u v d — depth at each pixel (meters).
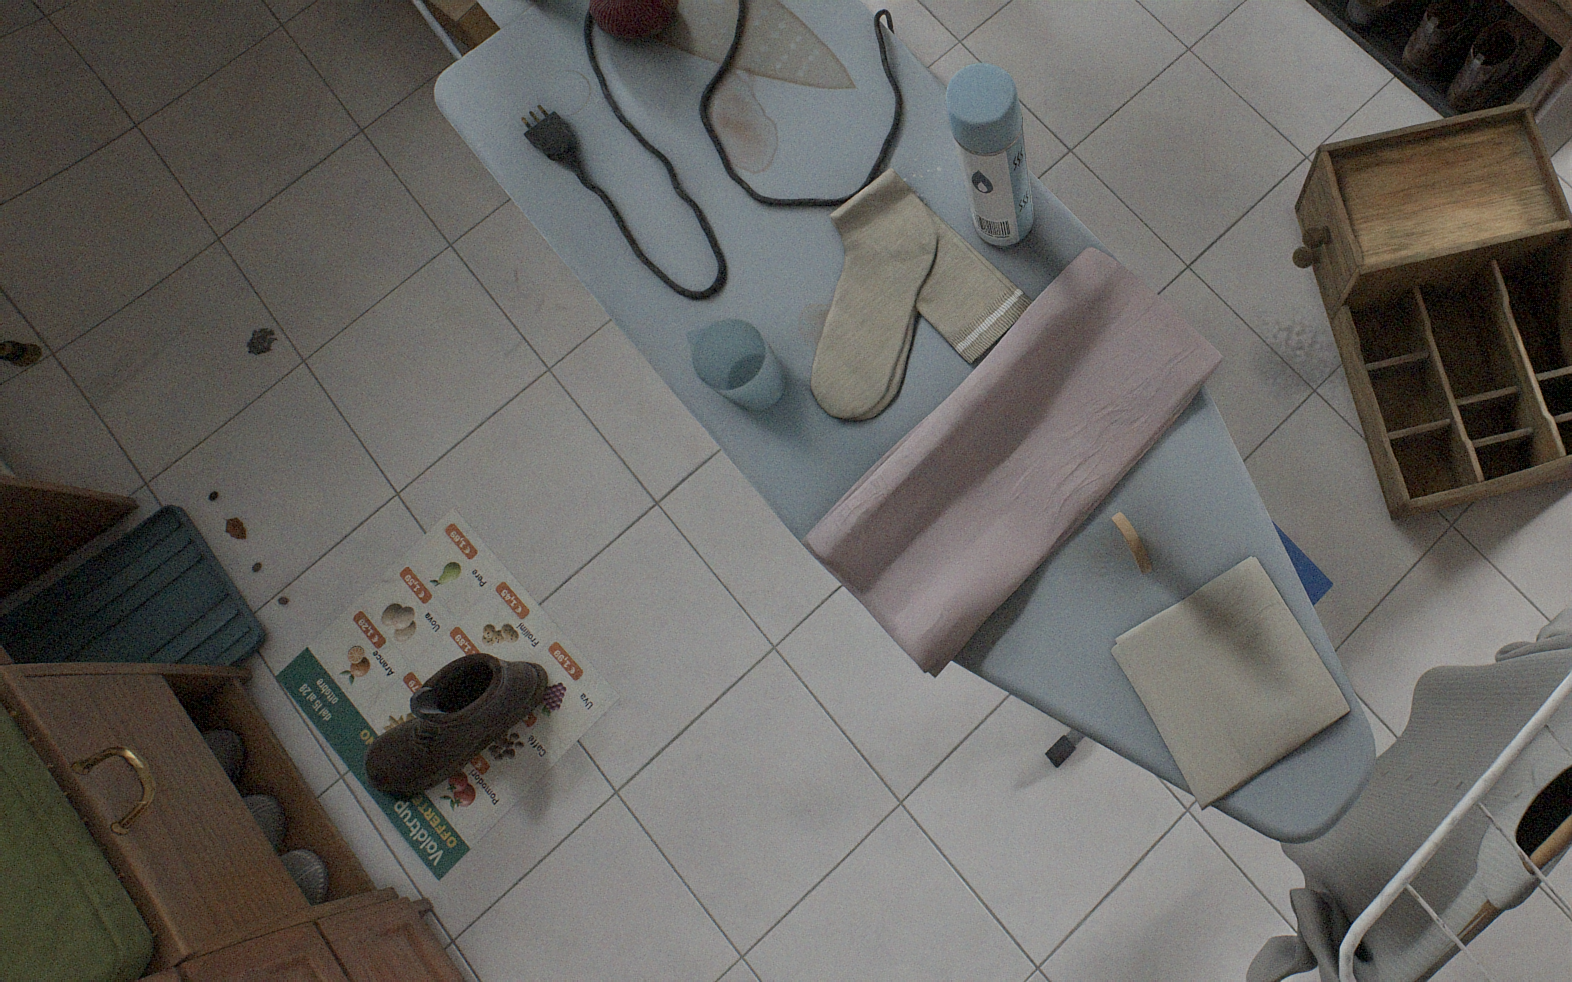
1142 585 1.009
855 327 1.077
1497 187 1.892
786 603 1.870
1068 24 2.230
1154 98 2.181
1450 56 2.209
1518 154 1.912
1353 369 1.953
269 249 2.056
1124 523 0.940
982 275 1.096
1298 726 0.965
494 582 1.873
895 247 1.099
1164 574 1.013
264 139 2.128
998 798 1.780
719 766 1.789
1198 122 2.165
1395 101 2.185
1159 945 1.716
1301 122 2.168
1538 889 1.746
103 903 1.319
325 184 2.099
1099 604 1.004
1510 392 1.892
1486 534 1.922
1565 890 1.746
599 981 1.686
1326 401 1.993
